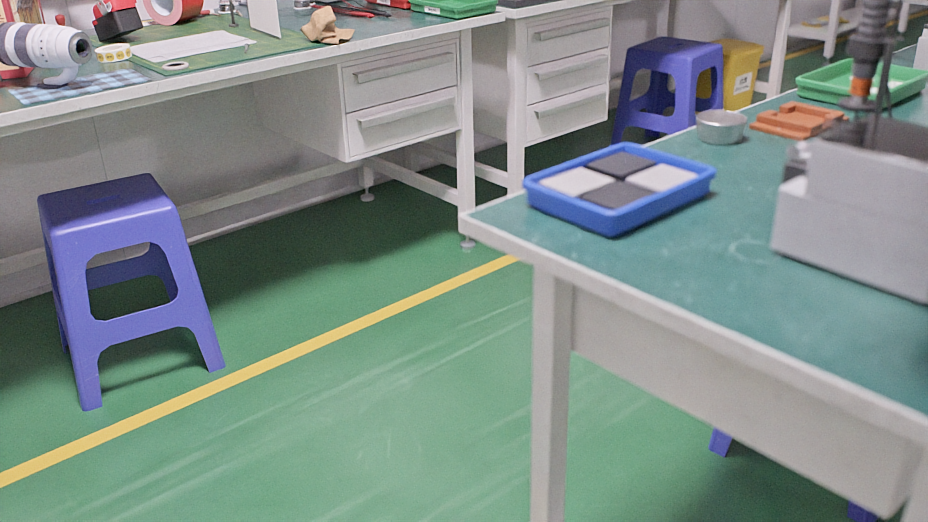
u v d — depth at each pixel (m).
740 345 0.818
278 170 2.953
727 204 1.111
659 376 1.076
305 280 2.553
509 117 2.676
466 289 2.473
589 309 1.137
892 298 0.877
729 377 0.988
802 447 0.939
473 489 1.712
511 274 2.550
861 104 1.124
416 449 1.830
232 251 2.750
